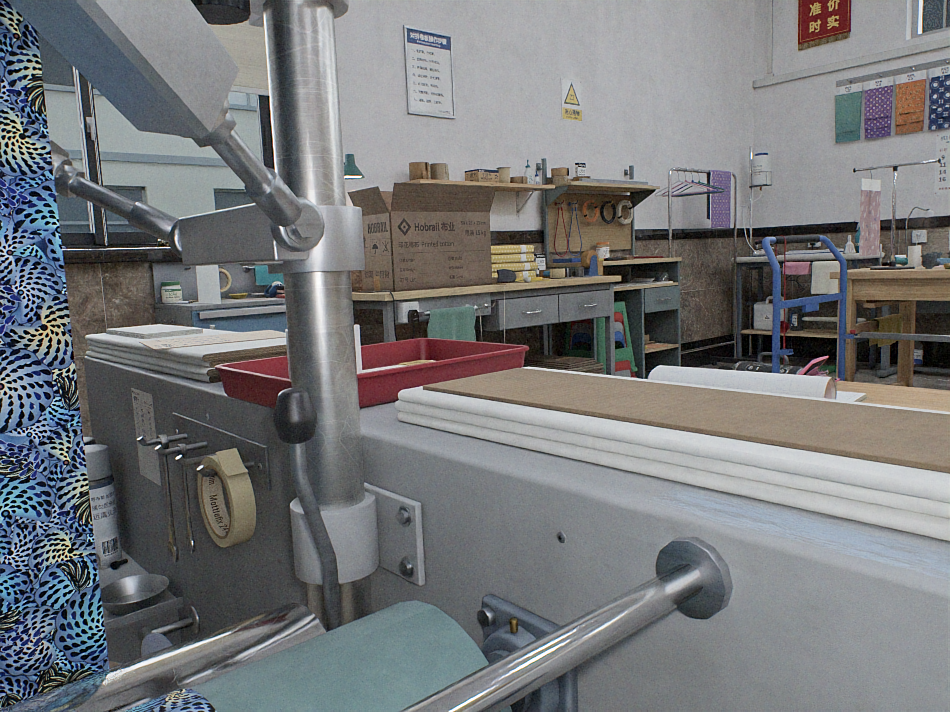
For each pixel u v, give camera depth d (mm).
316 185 570
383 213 3228
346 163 3355
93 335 1343
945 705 319
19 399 469
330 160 575
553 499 485
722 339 6083
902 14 5297
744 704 394
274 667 395
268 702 365
